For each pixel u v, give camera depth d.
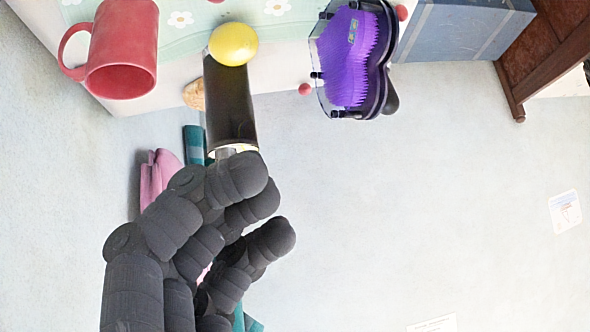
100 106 0.592
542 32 1.270
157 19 0.367
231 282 0.125
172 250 0.100
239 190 0.105
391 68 1.729
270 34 0.469
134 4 0.334
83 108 0.522
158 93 0.576
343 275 1.471
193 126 1.238
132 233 0.095
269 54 0.522
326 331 1.407
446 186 1.570
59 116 0.442
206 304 0.118
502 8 1.142
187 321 0.098
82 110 0.518
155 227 0.097
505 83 1.661
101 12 0.329
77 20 0.352
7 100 0.315
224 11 0.407
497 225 1.517
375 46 0.389
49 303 0.344
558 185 1.566
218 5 0.394
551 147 1.624
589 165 1.596
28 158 0.356
